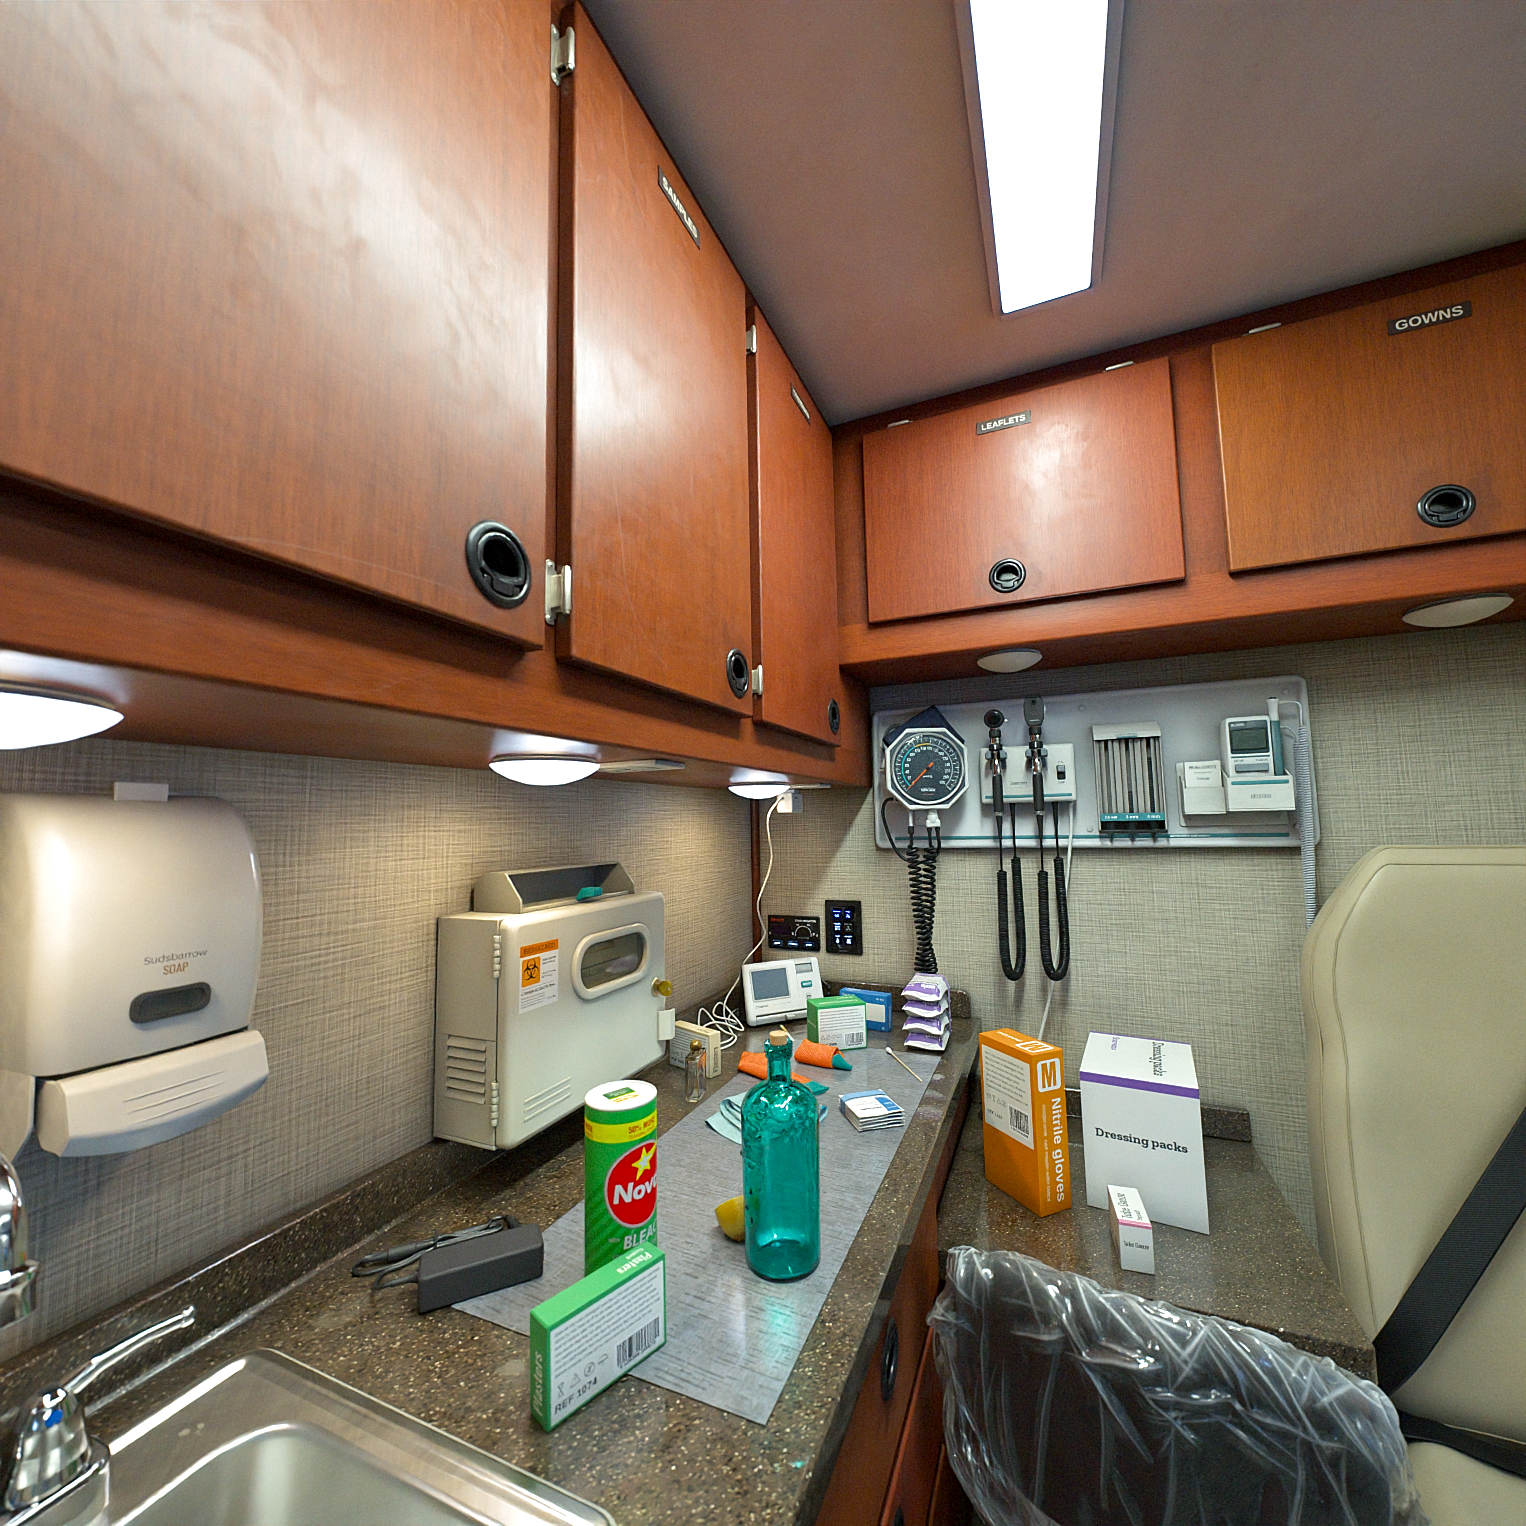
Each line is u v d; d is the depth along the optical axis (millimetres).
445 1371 528
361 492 402
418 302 447
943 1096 1034
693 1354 538
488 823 905
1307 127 812
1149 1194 996
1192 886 1304
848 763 1401
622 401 663
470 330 487
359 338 406
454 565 463
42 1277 494
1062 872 1341
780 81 750
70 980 444
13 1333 479
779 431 1069
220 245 338
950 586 1257
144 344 307
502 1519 411
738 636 884
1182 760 1309
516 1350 548
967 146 827
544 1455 456
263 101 361
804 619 1131
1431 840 1166
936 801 1383
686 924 1367
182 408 319
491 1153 855
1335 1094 1034
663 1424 477
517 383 529
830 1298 600
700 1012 1350
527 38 562
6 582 276
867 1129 919
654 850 1273
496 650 521
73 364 284
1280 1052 1230
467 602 471
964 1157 1191
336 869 711
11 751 493
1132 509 1140
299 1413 489
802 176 861
